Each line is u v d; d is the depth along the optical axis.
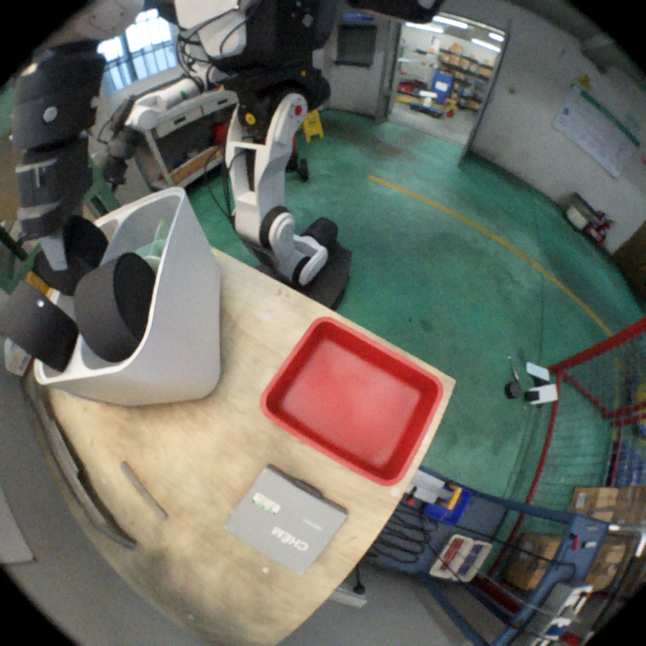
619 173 0.999
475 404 1.045
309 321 0.328
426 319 1.244
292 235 0.690
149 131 0.931
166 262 0.181
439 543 0.643
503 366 1.134
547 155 1.744
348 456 0.243
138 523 0.187
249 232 0.629
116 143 0.308
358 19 1.317
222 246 1.434
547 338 1.221
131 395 0.202
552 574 0.172
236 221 0.626
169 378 0.188
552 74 0.751
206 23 0.121
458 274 1.396
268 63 0.248
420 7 0.055
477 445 0.954
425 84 4.980
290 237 0.686
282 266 0.840
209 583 0.163
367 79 2.251
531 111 1.411
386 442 0.261
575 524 0.227
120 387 0.168
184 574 0.163
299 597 0.167
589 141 1.085
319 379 0.293
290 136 0.433
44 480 0.154
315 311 0.335
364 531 0.214
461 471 0.903
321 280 1.122
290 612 0.153
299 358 0.277
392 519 0.704
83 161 0.105
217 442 0.254
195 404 0.272
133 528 0.181
